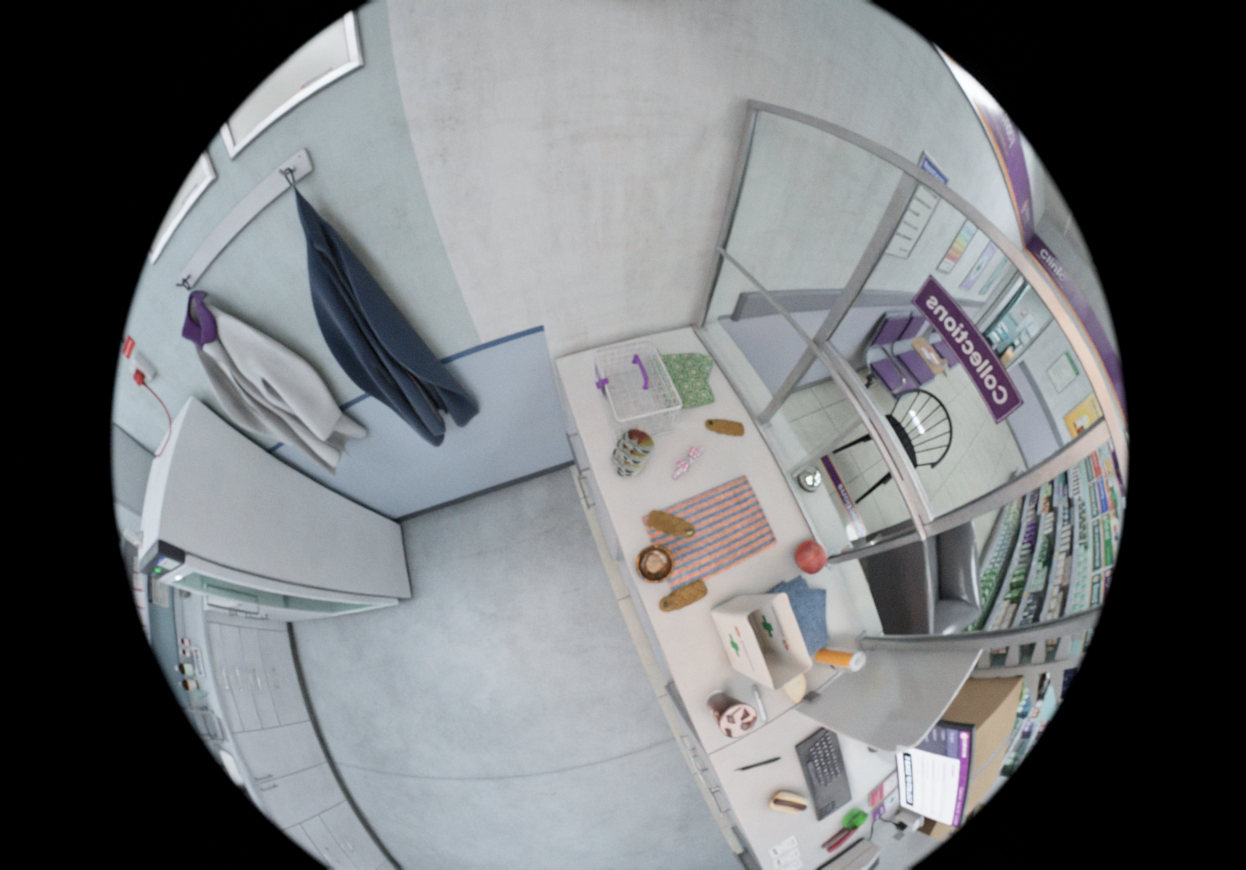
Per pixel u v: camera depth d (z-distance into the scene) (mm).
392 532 1447
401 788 746
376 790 666
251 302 302
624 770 1032
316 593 698
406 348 625
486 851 585
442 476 1378
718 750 492
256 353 369
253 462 543
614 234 681
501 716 1152
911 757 229
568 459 1739
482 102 279
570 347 1004
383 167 300
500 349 889
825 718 406
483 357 886
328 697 956
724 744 498
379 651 1219
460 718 1111
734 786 427
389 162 298
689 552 730
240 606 491
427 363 712
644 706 1226
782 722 513
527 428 1324
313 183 225
